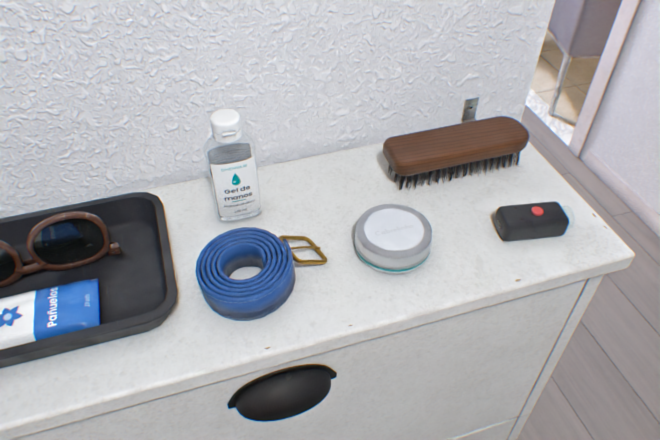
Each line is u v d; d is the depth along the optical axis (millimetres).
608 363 1615
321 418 590
